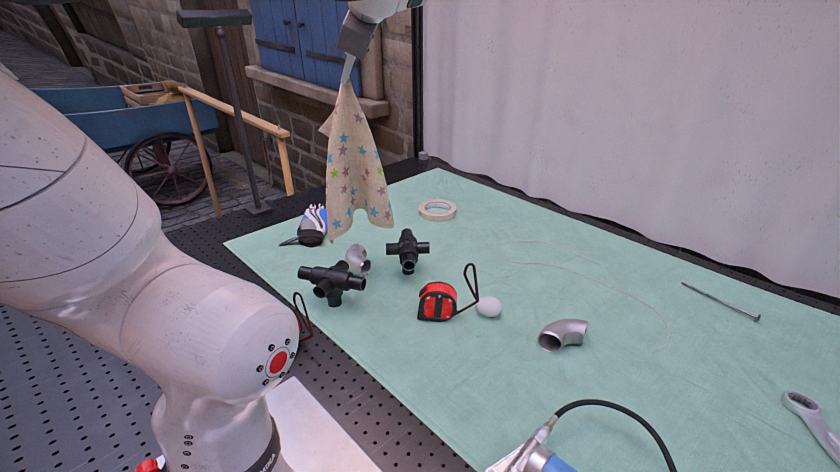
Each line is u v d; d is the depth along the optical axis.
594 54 1.219
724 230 1.154
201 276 0.428
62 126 0.307
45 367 0.872
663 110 1.162
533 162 1.467
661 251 1.228
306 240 1.249
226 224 1.336
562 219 1.379
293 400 0.780
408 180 1.629
